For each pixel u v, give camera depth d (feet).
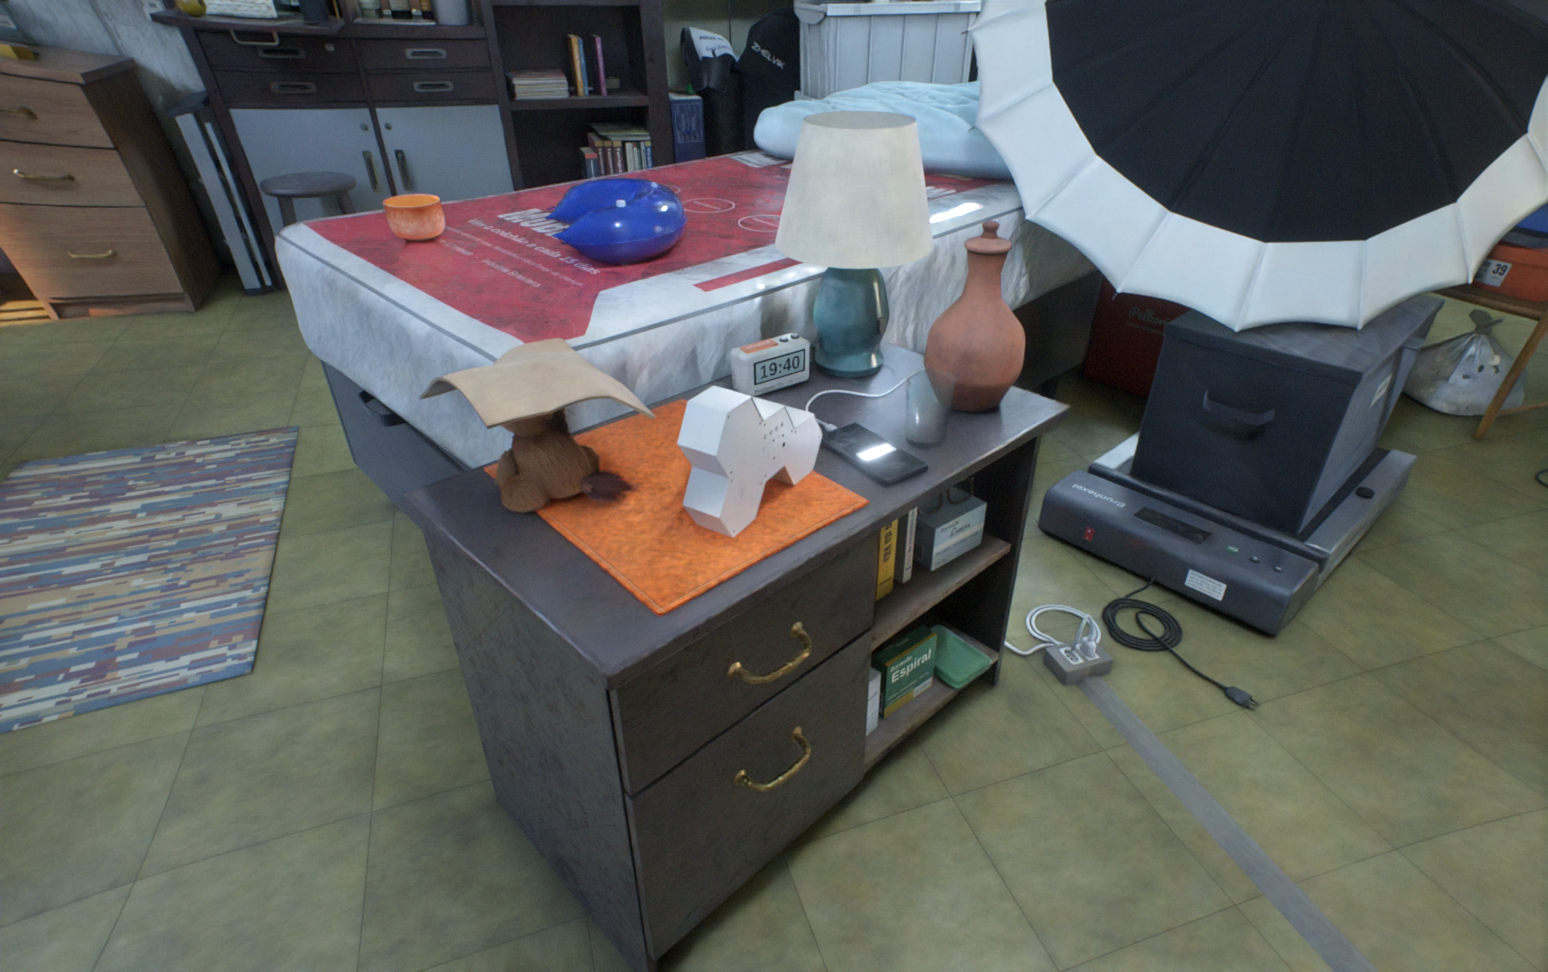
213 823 4.553
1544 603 6.130
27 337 9.960
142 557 6.485
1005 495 4.700
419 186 11.457
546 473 3.351
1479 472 7.622
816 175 3.995
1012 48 6.277
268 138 10.674
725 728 3.315
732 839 3.680
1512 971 4.018
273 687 5.366
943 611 5.432
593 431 4.016
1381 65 5.637
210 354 9.712
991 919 4.092
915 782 4.745
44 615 5.948
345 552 6.559
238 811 4.610
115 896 4.255
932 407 4.282
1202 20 5.736
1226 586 5.785
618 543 3.243
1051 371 8.297
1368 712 5.232
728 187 6.770
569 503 3.480
